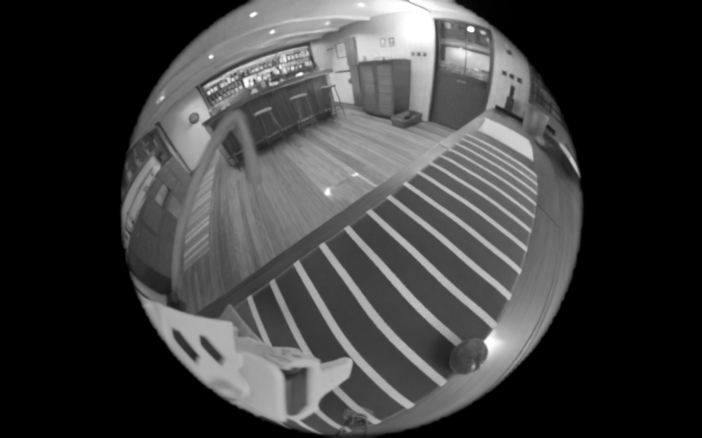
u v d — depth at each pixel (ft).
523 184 0.924
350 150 6.939
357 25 6.047
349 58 8.569
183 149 9.342
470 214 0.872
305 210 4.966
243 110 6.810
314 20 4.237
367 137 7.560
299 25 4.798
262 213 5.205
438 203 0.970
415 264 0.752
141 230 2.338
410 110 8.381
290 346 0.562
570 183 0.708
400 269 0.750
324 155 7.006
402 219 0.936
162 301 2.615
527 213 0.755
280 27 4.198
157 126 5.506
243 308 0.692
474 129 1.617
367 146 6.965
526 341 0.247
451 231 0.828
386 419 0.234
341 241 0.902
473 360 0.303
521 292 0.484
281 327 0.627
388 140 7.083
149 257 2.400
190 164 10.543
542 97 1.604
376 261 0.798
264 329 0.618
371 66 6.775
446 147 1.391
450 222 0.866
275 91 7.212
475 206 0.901
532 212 0.744
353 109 11.159
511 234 0.709
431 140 6.674
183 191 6.936
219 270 3.898
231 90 9.130
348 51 8.132
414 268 0.739
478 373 0.295
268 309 0.689
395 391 0.367
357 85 10.168
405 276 0.722
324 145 7.678
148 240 2.678
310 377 0.171
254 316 0.663
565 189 0.716
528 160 1.121
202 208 6.214
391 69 6.052
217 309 0.688
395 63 5.750
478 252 0.711
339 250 0.867
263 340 0.578
